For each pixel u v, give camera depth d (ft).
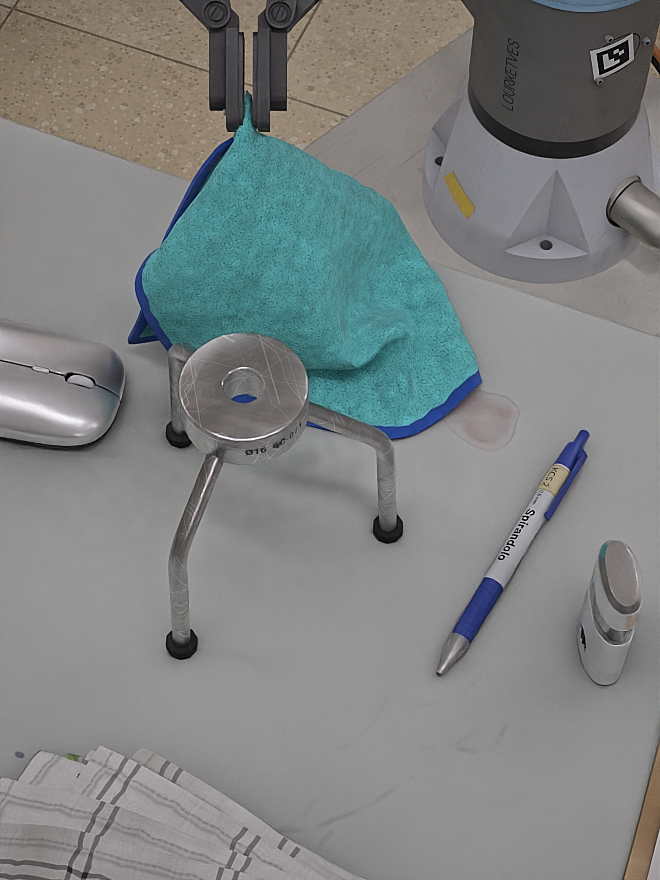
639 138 3.317
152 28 6.857
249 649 2.800
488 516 2.919
